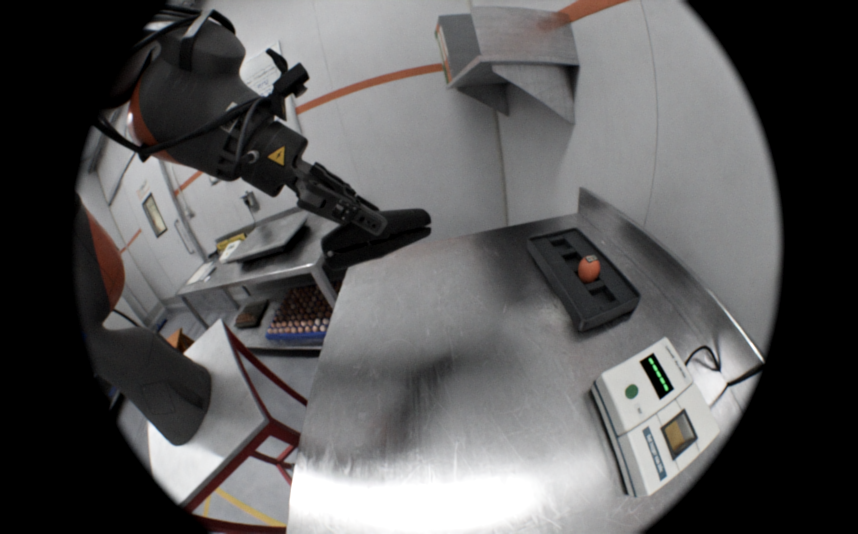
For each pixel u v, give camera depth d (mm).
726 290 150
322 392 299
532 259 468
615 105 360
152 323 1818
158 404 148
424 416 251
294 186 194
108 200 976
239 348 544
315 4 763
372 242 313
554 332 311
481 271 475
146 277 1839
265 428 251
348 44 970
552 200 884
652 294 288
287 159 184
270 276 888
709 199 179
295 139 191
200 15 54
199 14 53
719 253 168
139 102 59
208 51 82
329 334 407
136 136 78
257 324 1453
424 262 545
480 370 295
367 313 440
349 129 1273
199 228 1523
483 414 238
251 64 902
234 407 264
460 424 233
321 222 1248
